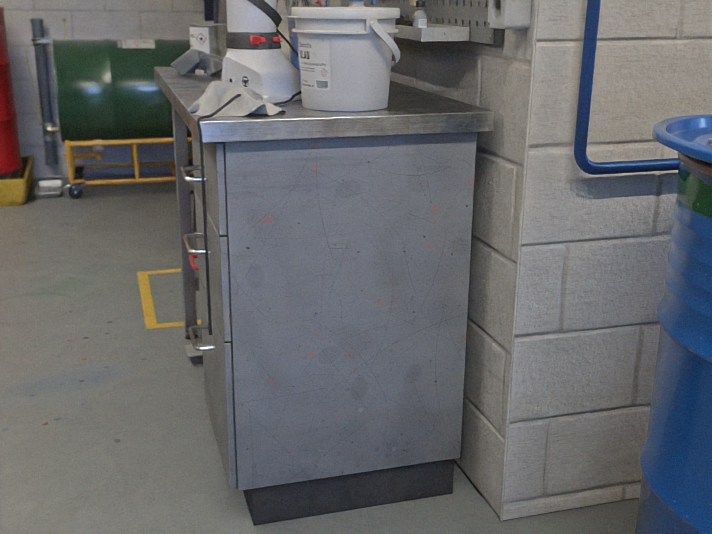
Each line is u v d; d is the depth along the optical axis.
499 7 1.634
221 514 1.930
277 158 1.648
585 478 1.944
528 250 1.726
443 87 2.033
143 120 4.807
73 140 4.868
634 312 1.844
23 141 5.257
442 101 1.878
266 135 1.608
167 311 3.146
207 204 1.825
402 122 1.676
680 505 1.436
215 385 1.960
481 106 1.837
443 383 1.905
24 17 5.058
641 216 1.776
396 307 1.816
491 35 1.711
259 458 1.832
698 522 1.399
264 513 1.887
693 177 1.354
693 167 1.338
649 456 1.553
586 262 1.773
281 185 1.666
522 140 1.668
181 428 2.307
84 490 2.021
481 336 1.932
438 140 1.729
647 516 1.557
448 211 1.783
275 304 1.737
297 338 1.773
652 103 1.704
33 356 2.755
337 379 1.827
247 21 1.879
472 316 1.971
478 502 1.982
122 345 2.843
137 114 4.772
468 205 1.791
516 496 1.904
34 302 3.229
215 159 1.627
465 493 2.017
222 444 1.910
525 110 1.647
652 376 1.910
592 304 1.808
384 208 1.741
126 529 1.876
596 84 1.658
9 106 4.721
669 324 1.441
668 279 1.471
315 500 1.914
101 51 4.716
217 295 1.777
